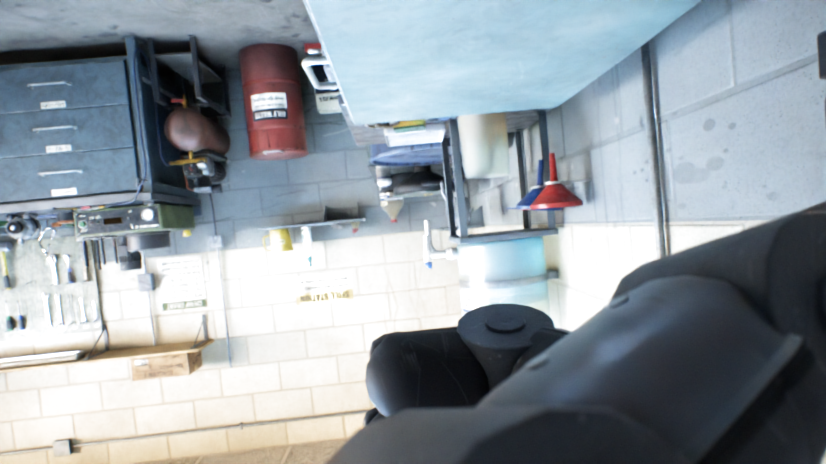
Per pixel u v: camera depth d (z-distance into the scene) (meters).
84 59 2.891
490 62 0.885
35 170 2.875
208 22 2.816
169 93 3.320
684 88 0.956
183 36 2.970
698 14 0.893
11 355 3.606
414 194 2.823
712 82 0.873
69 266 3.561
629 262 1.255
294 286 3.702
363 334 3.743
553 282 1.901
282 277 3.695
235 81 3.632
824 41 0.521
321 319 3.721
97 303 3.604
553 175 1.434
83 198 2.873
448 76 0.945
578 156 1.522
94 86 2.878
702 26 0.885
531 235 1.689
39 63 2.878
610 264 1.369
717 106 0.867
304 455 3.535
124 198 2.886
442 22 0.687
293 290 3.702
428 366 0.080
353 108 1.120
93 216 3.008
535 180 1.993
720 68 0.849
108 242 3.619
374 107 1.129
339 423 3.751
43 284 3.579
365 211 3.714
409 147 2.103
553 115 1.706
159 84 2.996
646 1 0.683
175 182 3.379
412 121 1.562
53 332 3.594
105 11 2.573
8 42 2.822
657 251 1.064
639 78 1.119
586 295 1.570
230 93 3.632
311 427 3.741
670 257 0.055
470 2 0.632
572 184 1.596
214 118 3.422
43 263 3.575
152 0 2.507
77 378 3.638
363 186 3.707
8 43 2.834
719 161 0.877
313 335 3.721
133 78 2.899
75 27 2.718
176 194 3.262
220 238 3.621
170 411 3.680
